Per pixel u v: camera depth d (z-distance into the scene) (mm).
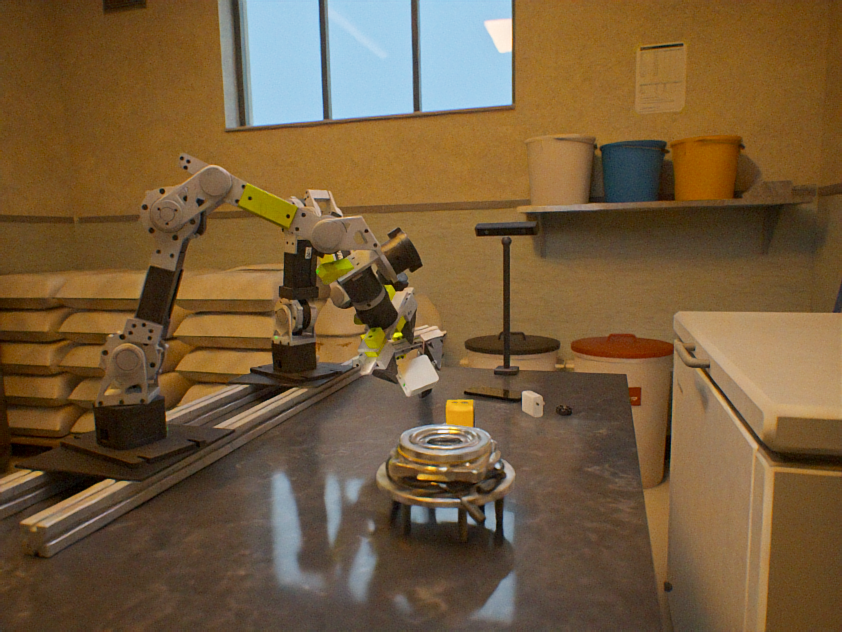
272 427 1221
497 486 760
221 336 2666
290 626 590
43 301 2947
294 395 1310
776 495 776
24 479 871
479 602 622
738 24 2671
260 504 866
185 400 2786
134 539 772
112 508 825
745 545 877
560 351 3075
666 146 2678
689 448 1411
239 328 2663
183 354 3086
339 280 974
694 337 1342
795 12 2606
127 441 938
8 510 845
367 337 1017
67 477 940
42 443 3035
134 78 3552
